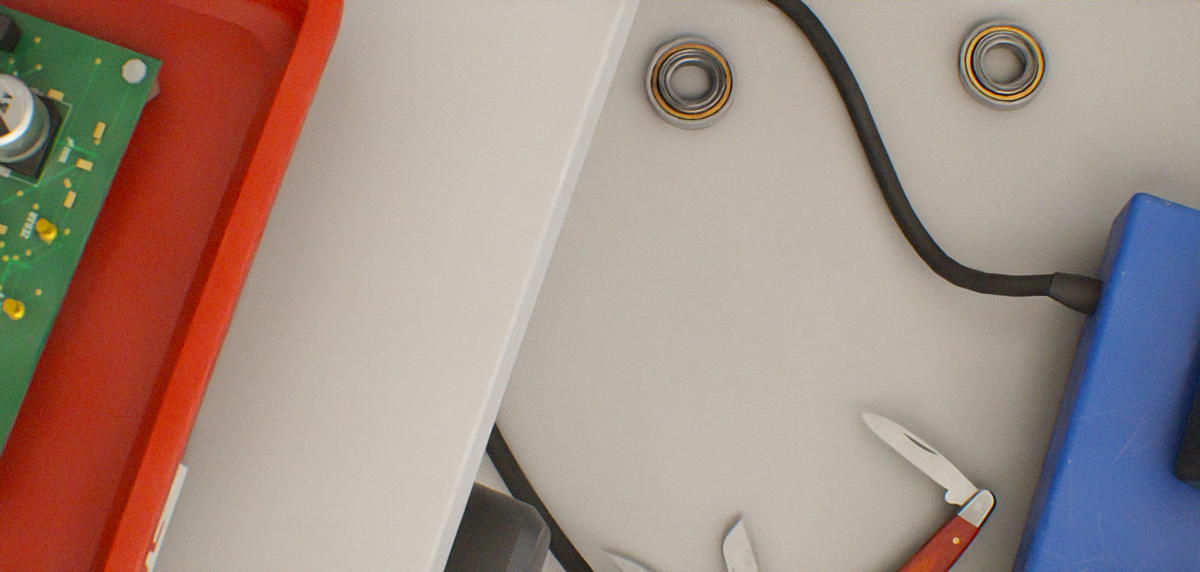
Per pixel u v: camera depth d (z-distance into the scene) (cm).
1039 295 71.1
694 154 75.0
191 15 47.6
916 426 72.8
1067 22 75.7
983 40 74.9
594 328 73.8
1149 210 69.6
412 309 46.5
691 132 75.2
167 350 46.0
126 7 47.7
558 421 73.2
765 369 73.4
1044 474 70.1
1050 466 69.2
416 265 46.7
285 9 47.1
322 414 46.0
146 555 42.8
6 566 45.1
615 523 72.4
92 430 45.7
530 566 50.8
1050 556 67.3
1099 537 67.4
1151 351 68.6
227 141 47.0
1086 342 70.0
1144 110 75.0
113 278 46.4
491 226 46.8
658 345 73.6
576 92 47.4
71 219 45.5
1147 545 67.3
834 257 74.1
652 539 72.3
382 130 47.3
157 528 44.4
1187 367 68.5
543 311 74.0
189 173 46.8
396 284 46.6
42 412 45.8
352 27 47.9
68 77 46.2
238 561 45.4
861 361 73.3
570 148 47.2
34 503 45.4
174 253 46.5
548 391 73.4
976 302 73.7
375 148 47.3
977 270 72.2
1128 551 67.3
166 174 46.8
